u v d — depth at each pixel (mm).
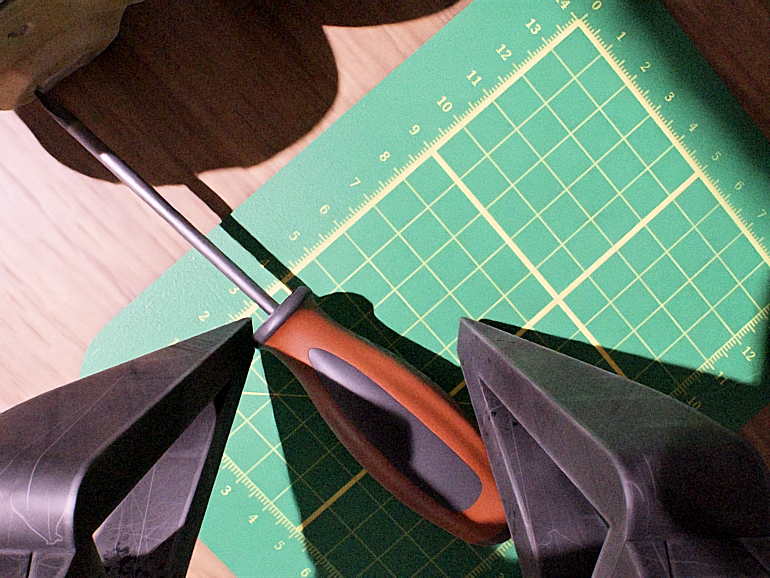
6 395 149
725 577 68
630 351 156
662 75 152
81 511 69
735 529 72
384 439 126
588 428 82
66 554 68
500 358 116
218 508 151
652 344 157
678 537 72
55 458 71
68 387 92
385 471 129
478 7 148
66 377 150
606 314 155
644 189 154
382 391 127
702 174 155
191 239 131
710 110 154
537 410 98
